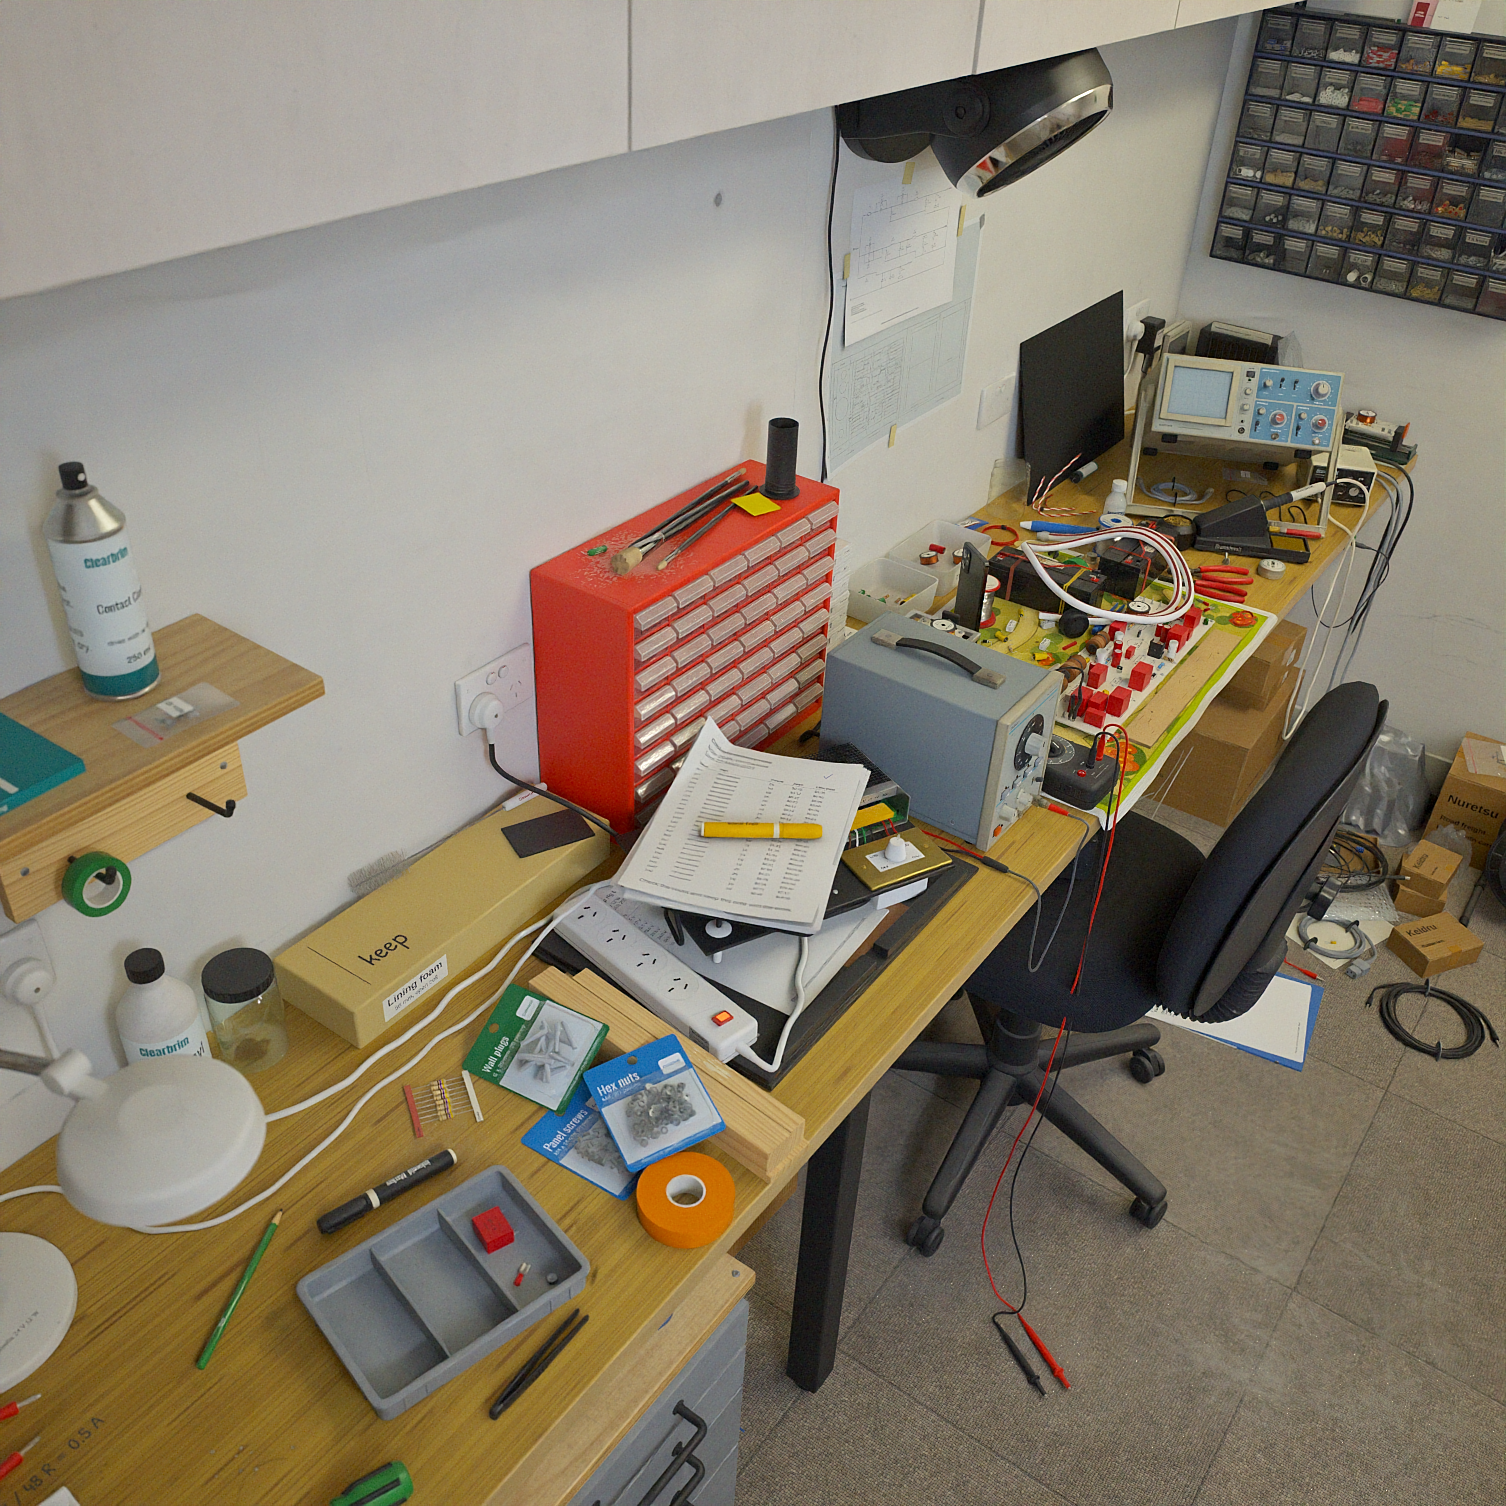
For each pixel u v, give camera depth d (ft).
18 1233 4.013
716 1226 4.133
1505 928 9.286
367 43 2.809
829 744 5.968
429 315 4.404
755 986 4.985
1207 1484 6.115
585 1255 4.106
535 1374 3.761
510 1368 3.803
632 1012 4.735
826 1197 5.594
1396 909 9.387
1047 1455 6.196
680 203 5.191
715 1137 4.433
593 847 5.483
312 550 4.368
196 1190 2.657
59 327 3.443
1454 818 9.723
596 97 3.382
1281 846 5.295
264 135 2.699
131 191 2.524
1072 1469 6.148
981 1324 6.718
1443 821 9.778
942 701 5.502
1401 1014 8.578
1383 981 8.814
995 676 5.601
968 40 4.675
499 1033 4.711
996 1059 7.432
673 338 5.454
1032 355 8.224
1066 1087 7.979
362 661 4.724
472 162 3.144
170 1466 3.537
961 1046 7.570
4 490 3.482
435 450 4.640
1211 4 6.243
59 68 2.341
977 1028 8.330
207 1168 2.674
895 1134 7.648
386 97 2.894
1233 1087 8.032
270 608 4.316
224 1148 2.712
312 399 4.154
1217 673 6.989
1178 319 10.115
